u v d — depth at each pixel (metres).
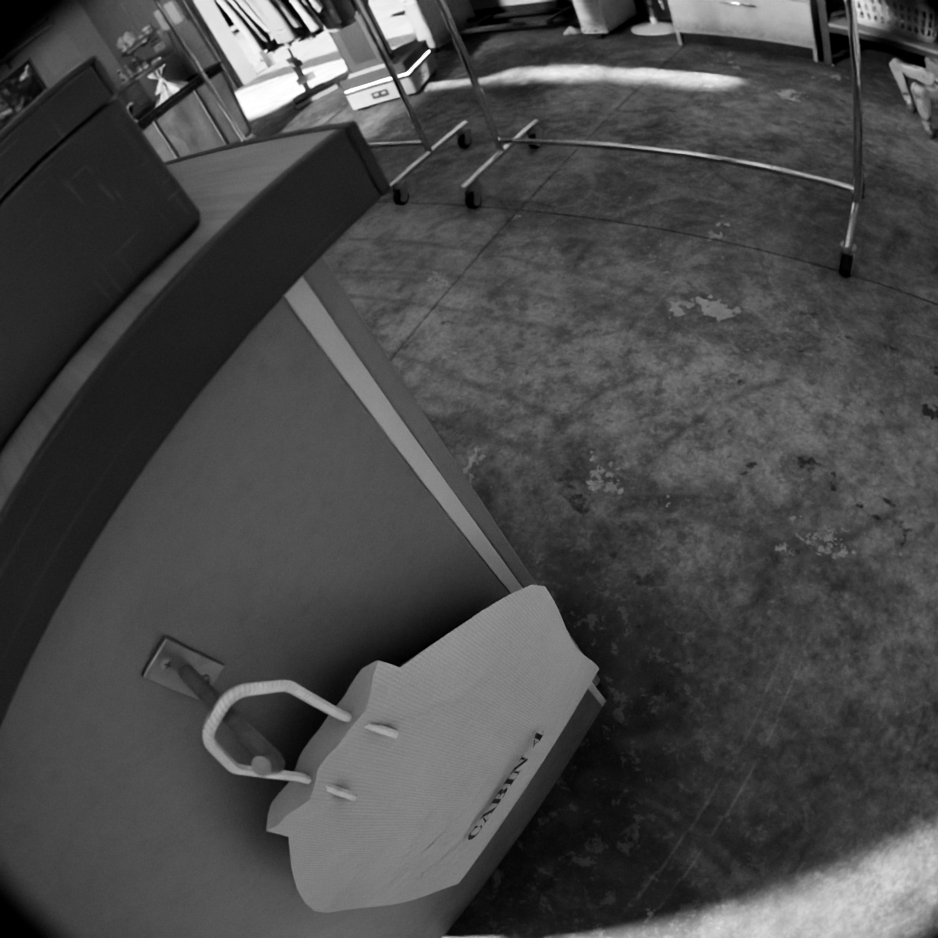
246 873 0.301
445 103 2.459
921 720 0.709
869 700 0.767
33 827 0.163
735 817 0.749
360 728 0.273
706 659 0.905
